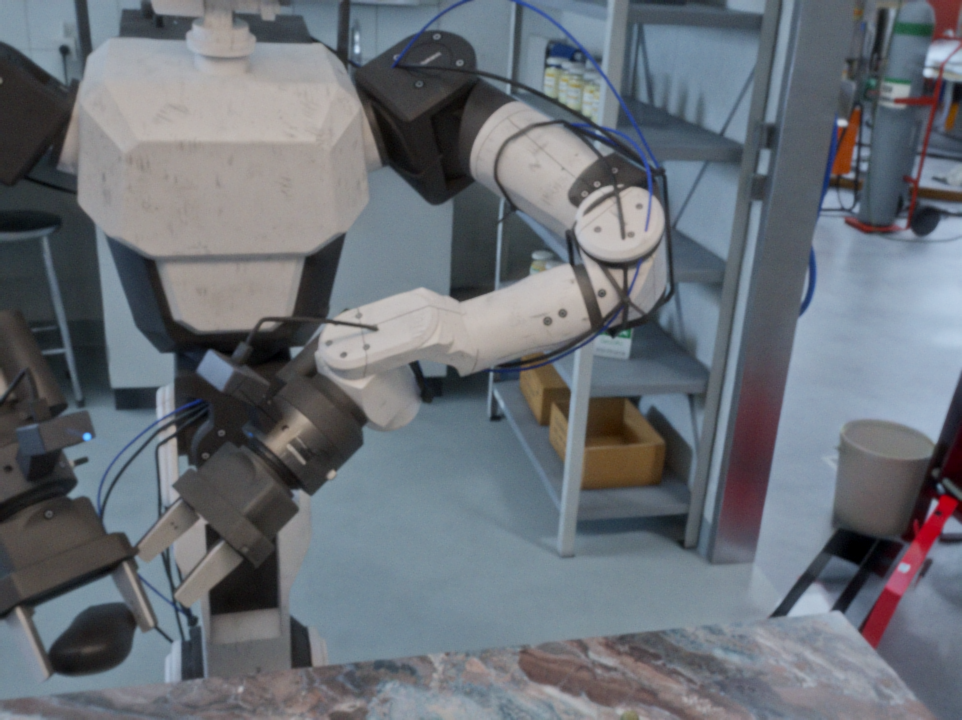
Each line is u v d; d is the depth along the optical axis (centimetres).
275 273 103.3
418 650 237.5
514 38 309.4
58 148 96.9
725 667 122.7
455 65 102.2
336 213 100.4
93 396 356.1
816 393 392.0
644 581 268.4
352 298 342.0
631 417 306.9
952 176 802.8
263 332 107.8
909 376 413.3
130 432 332.2
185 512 91.6
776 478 325.8
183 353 114.1
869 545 265.5
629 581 268.1
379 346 89.6
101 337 399.5
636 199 90.9
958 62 933.1
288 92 96.1
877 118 619.1
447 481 312.9
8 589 80.3
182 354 113.9
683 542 286.5
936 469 284.2
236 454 90.6
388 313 91.4
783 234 243.0
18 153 94.1
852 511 297.7
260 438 88.6
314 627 133.8
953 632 254.7
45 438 76.9
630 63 319.6
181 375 110.5
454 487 309.6
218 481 89.6
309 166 97.0
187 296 102.3
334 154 97.5
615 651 124.4
